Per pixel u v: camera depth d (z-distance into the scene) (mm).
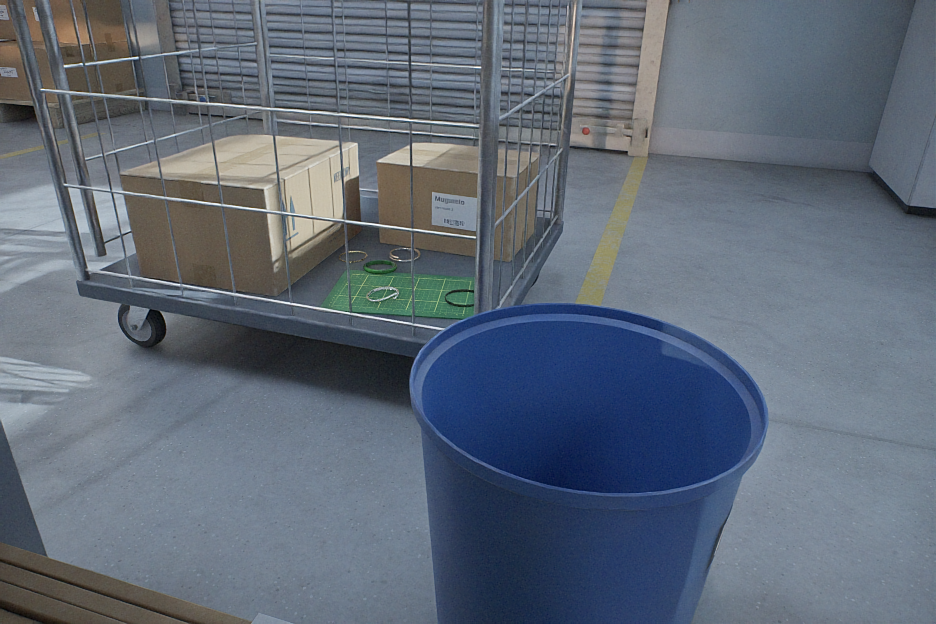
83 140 3061
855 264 1877
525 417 754
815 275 1798
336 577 854
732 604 830
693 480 669
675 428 687
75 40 3379
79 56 3330
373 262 1347
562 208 1613
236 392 1229
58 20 3355
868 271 1832
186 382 1256
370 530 928
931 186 2210
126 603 246
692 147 3019
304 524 935
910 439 1145
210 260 1210
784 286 1726
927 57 2299
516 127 3156
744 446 556
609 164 2870
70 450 1069
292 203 1211
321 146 1405
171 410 1174
